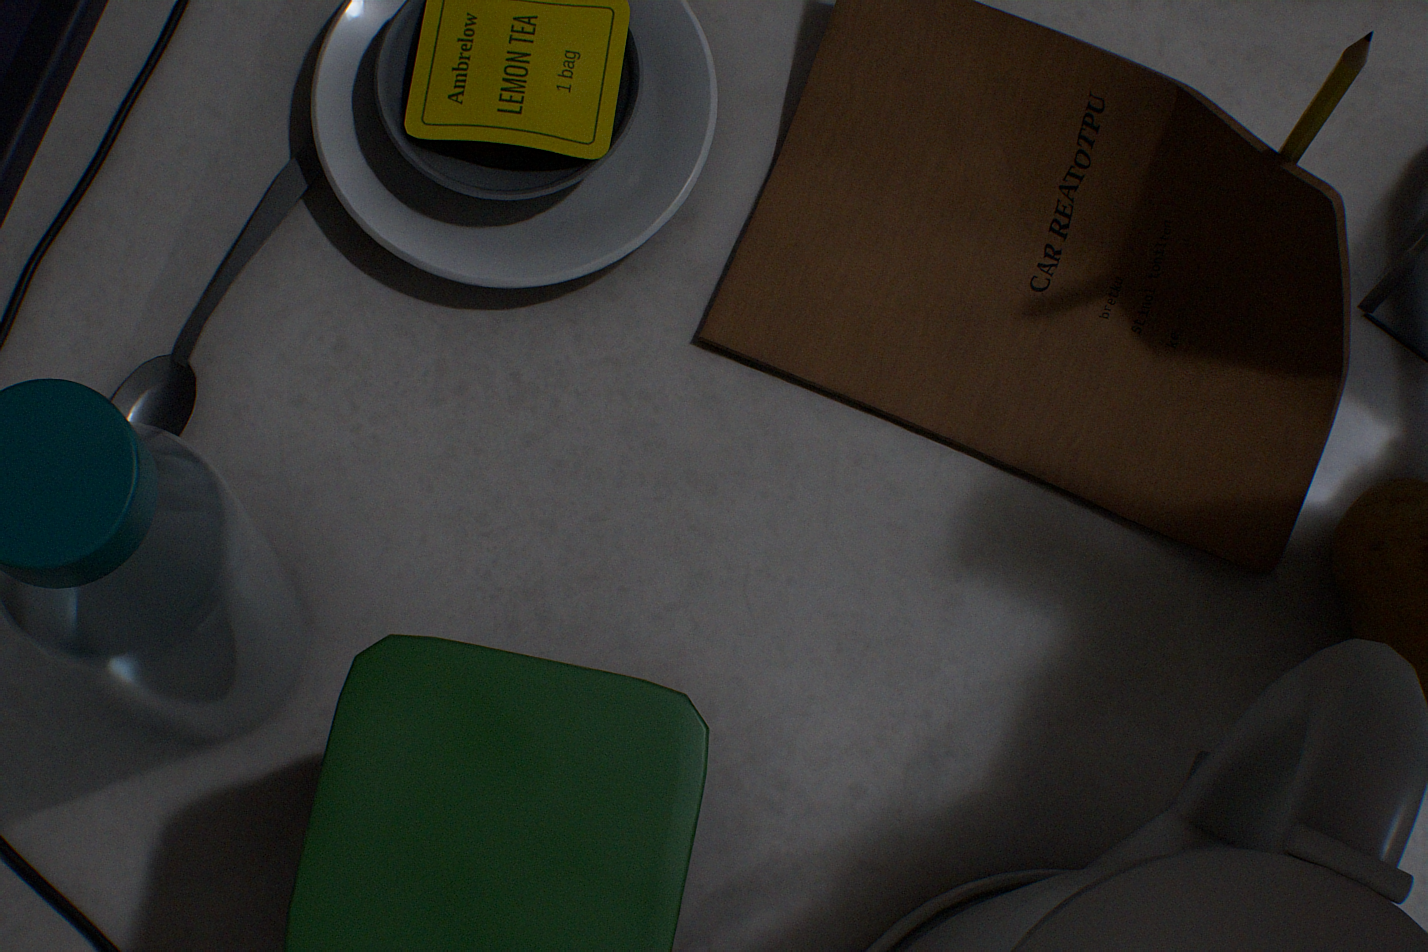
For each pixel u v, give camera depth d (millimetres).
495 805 592
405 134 744
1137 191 735
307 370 746
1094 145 741
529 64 744
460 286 755
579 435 742
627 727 599
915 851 707
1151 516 732
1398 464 745
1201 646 727
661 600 727
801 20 784
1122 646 727
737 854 706
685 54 763
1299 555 736
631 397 746
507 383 746
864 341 747
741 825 708
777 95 776
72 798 705
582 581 728
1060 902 475
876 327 749
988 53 752
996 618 728
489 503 735
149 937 694
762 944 698
